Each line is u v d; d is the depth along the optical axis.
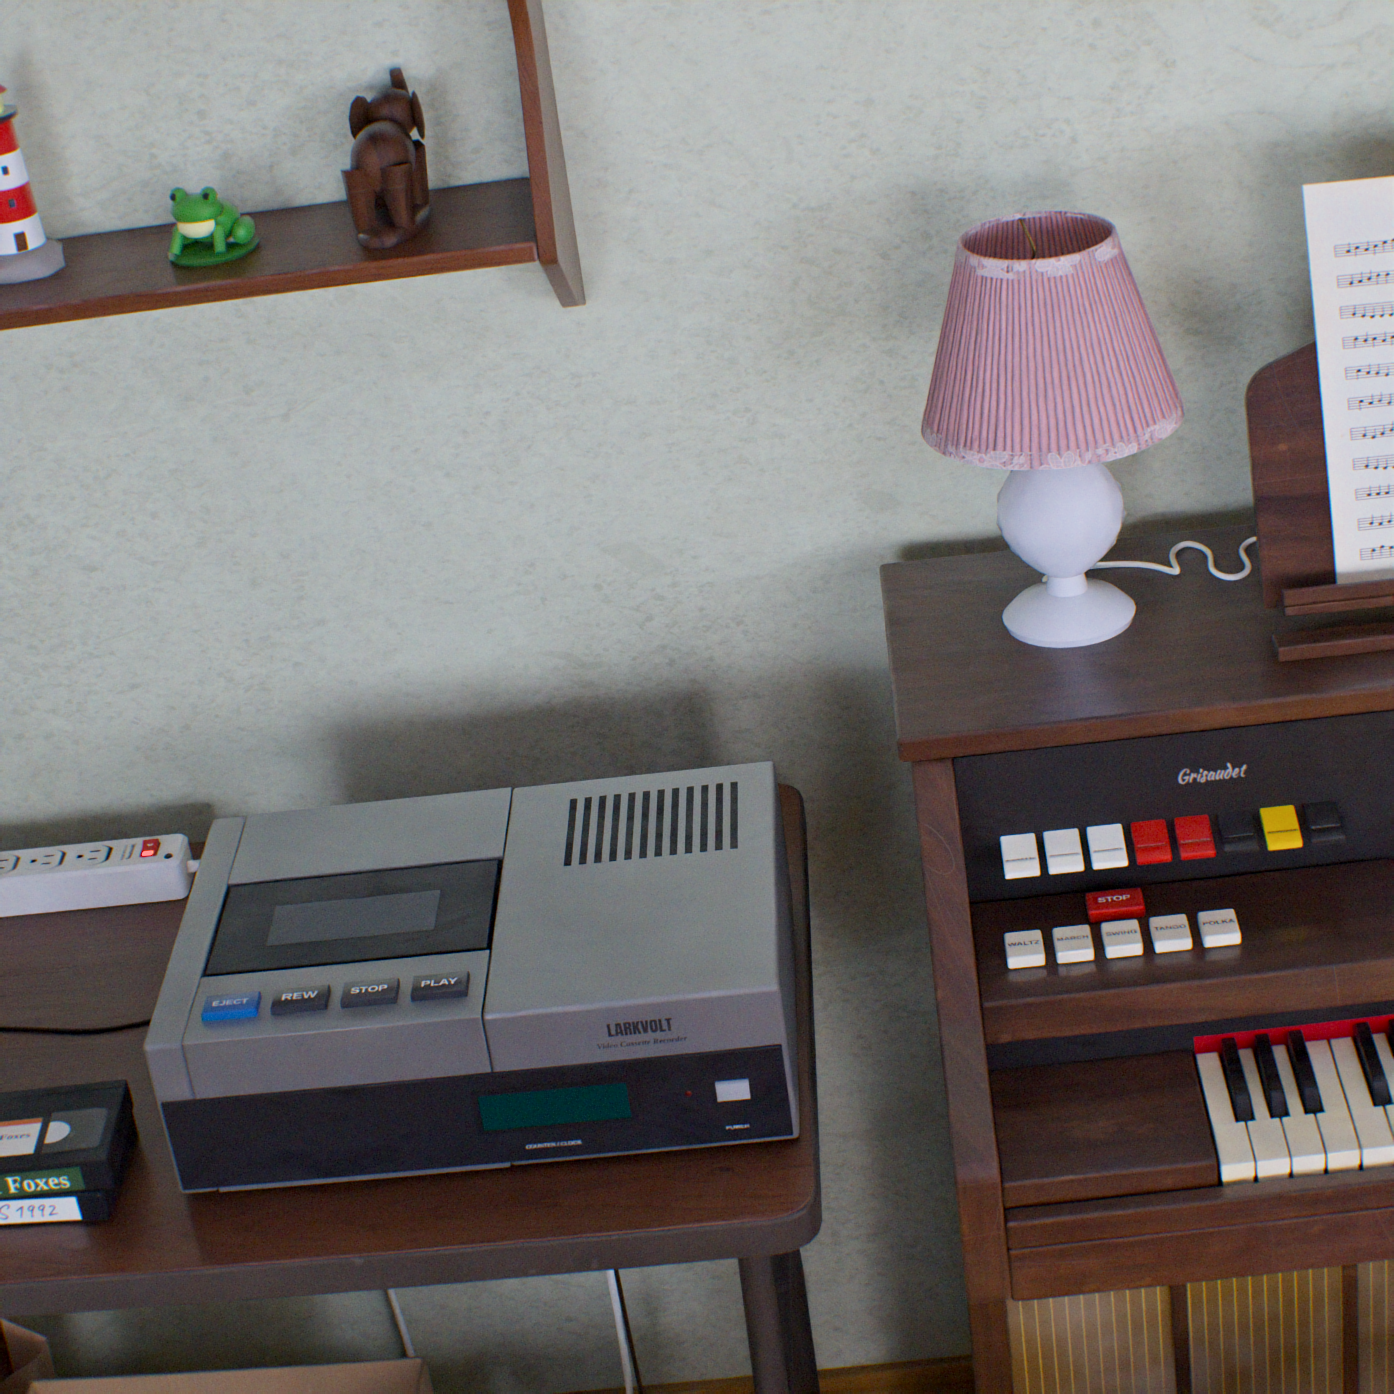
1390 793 2.159
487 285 2.375
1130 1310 2.360
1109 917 2.145
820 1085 2.706
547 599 2.496
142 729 2.552
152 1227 2.064
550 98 2.261
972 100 2.305
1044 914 2.167
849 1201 2.763
